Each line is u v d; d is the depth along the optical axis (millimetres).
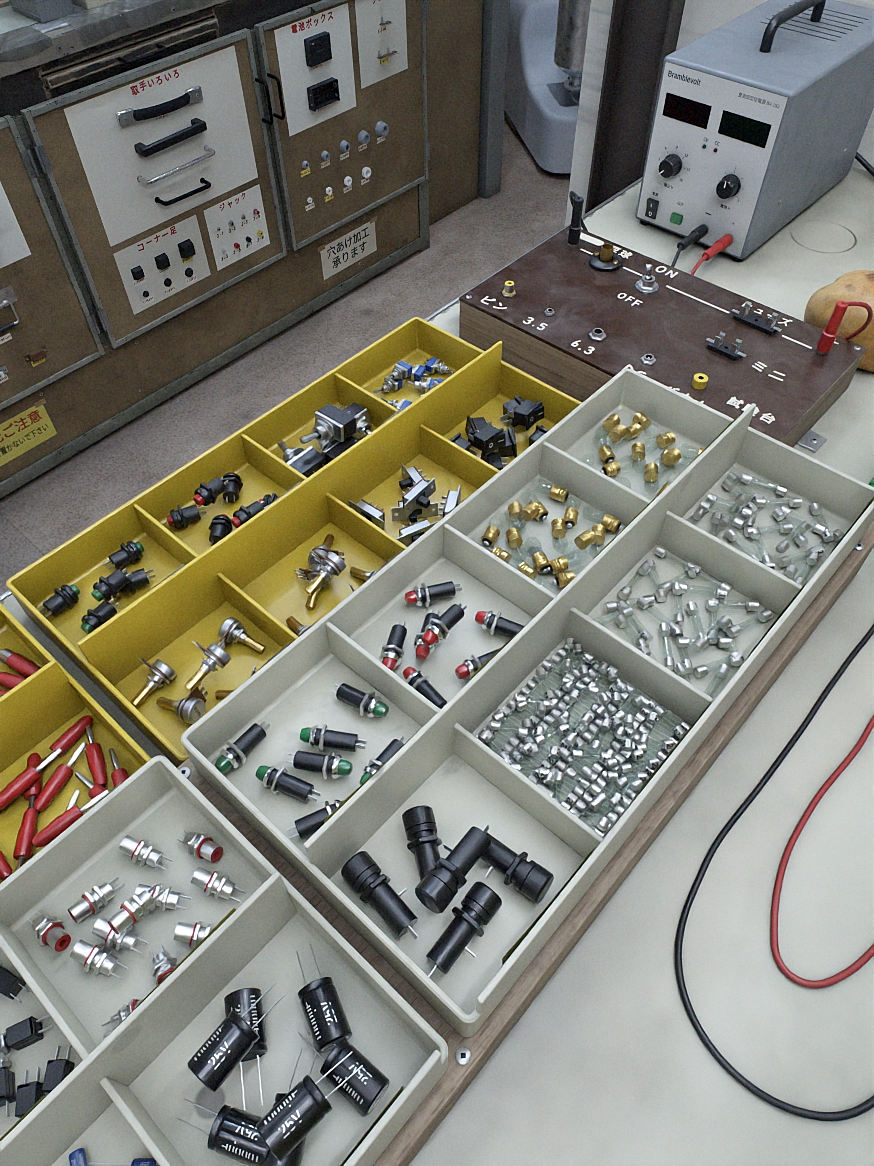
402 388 711
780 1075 393
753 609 493
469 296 724
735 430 528
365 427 656
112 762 489
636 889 448
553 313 706
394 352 722
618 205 905
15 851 453
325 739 435
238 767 439
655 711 445
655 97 1041
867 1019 408
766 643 420
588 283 737
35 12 1353
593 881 397
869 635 545
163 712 517
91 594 576
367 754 442
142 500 592
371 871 386
